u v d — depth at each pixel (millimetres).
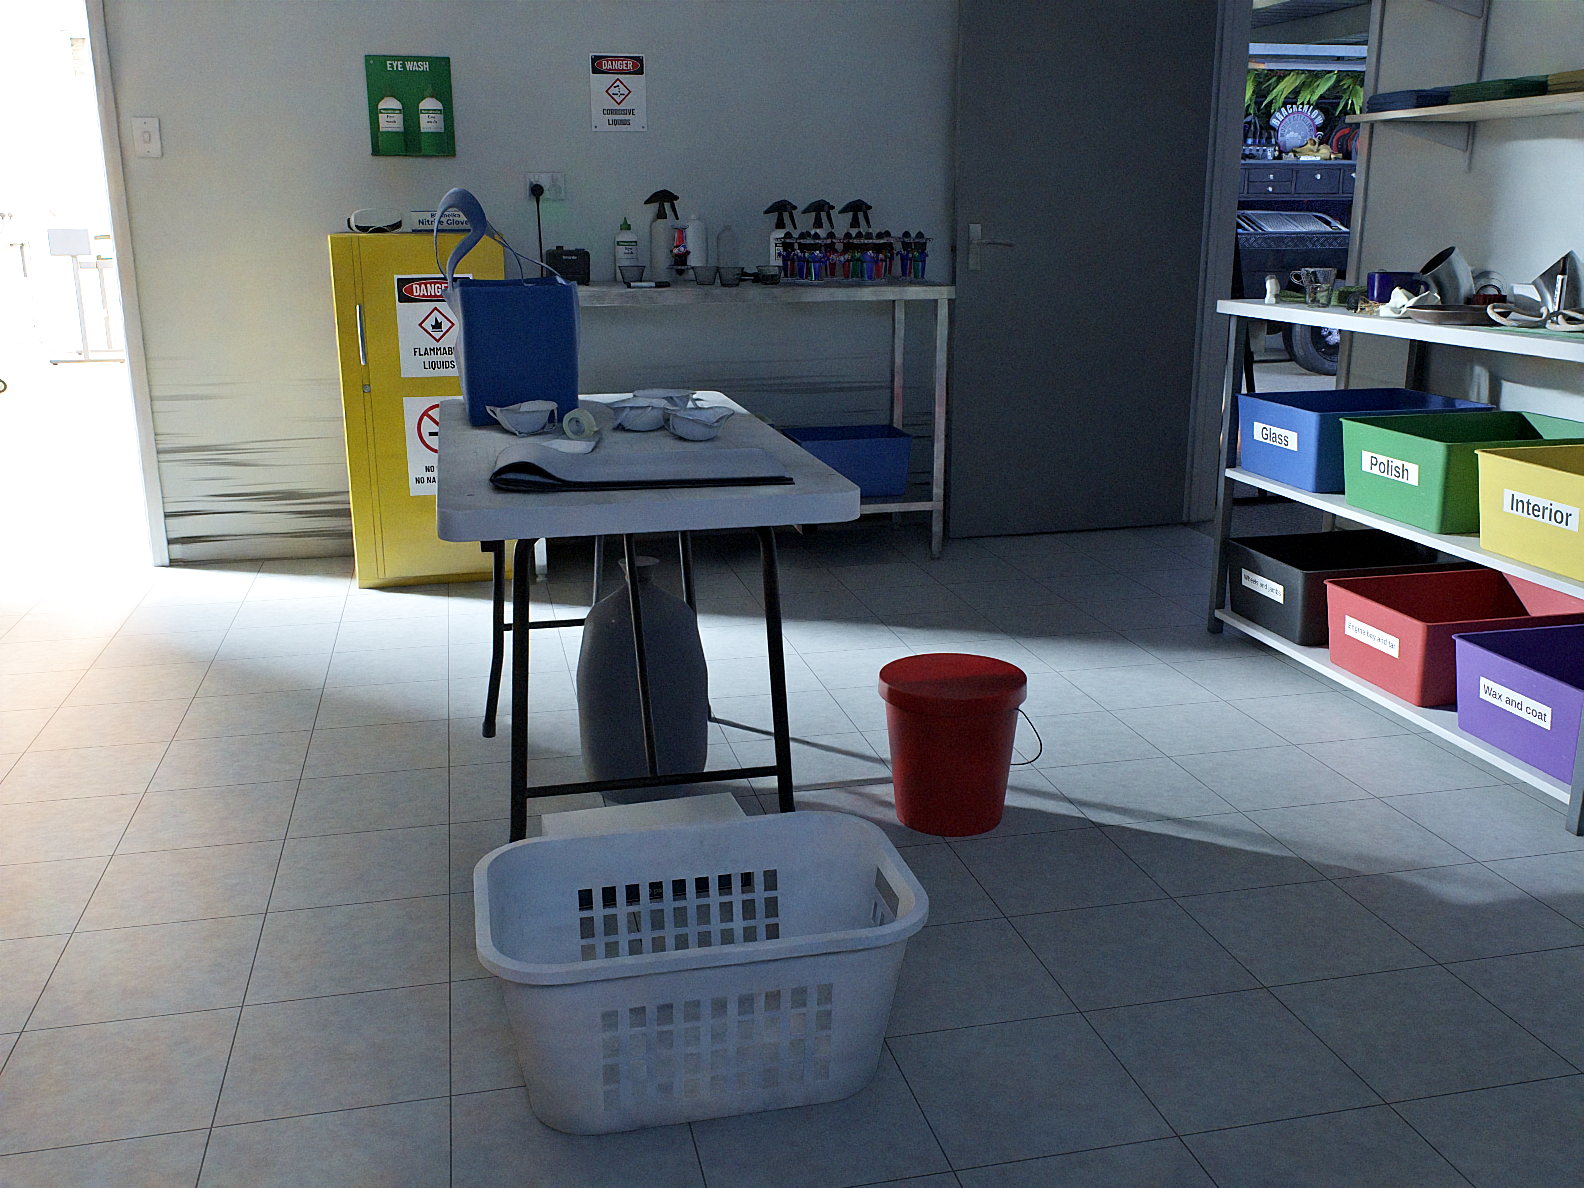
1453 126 3673
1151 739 3191
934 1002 2142
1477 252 3703
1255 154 9553
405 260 4239
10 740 3211
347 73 4519
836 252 4743
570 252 4568
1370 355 4163
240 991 2179
